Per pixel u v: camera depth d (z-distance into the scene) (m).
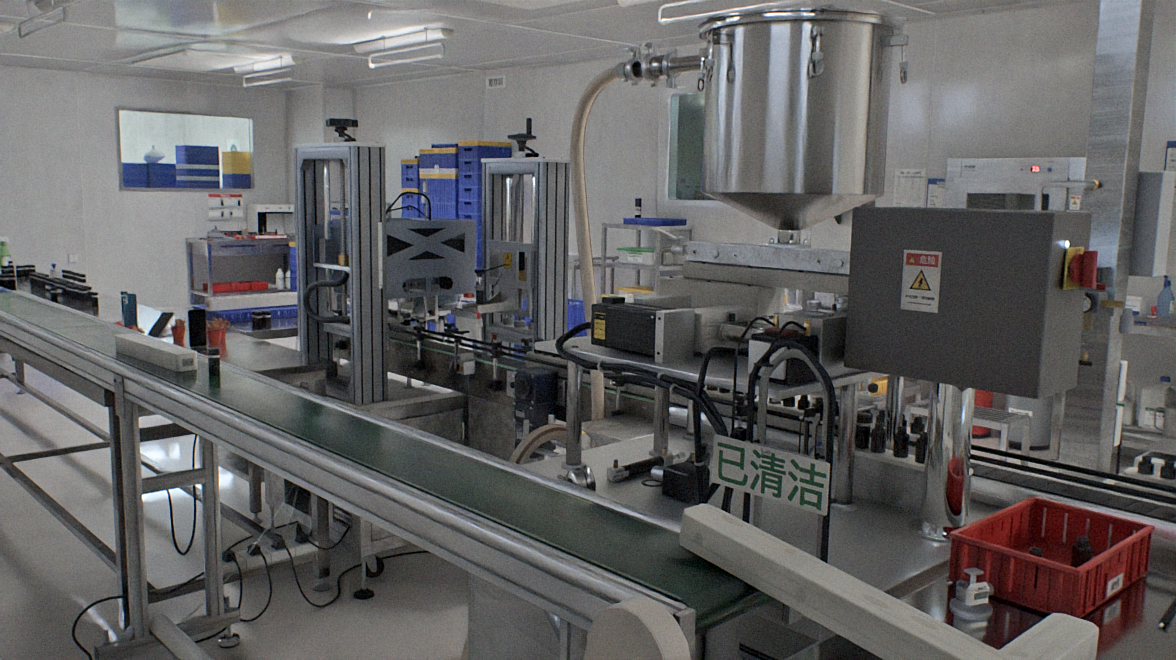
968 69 5.834
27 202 9.794
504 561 1.438
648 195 7.852
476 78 9.396
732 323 2.035
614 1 5.707
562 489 1.683
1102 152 2.007
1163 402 4.930
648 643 1.151
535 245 3.219
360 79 10.217
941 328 1.675
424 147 10.148
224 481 4.632
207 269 10.517
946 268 1.659
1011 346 1.588
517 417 2.909
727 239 7.294
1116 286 2.019
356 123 3.338
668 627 1.164
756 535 1.326
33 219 9.848
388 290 3.381
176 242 10.835
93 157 10.158
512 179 3.421
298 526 3.845
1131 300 5.168
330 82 10.571
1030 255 1.553
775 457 1.609
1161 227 2.030
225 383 2.509
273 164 11.489
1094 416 2.062
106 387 2.789
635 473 2.100
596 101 8.203
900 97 6.172
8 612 3.198
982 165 5.562
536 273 3.227
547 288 3.233
